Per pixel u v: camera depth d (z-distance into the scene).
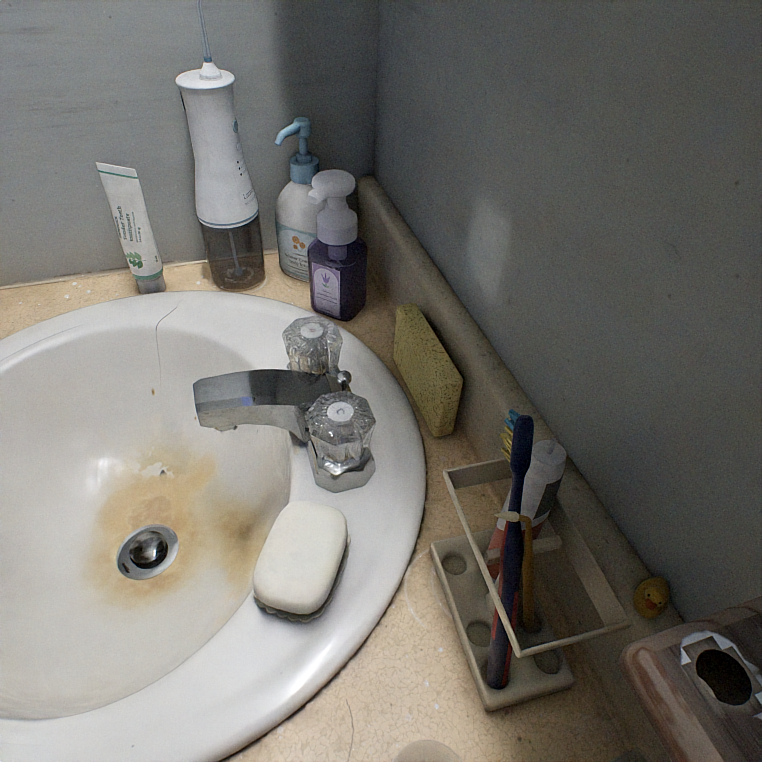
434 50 0.458
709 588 0.275
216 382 0.435
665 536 0.299
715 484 0.259
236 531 0.564
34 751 0.311
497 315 0.439
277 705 0.329
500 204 0.402
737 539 0.253
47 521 0.558
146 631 0.495
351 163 0.667
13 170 0.563
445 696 0.347
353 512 0.430
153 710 0.328
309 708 0.339
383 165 0.644
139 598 0.523
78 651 0.474
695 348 0.256
